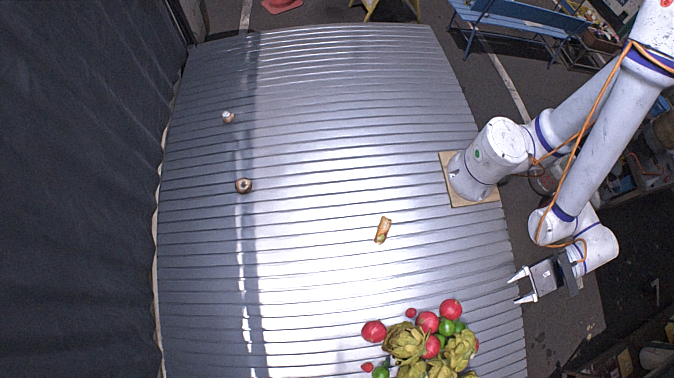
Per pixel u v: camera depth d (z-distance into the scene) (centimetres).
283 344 77.7
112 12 59.3
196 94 109.1
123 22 65.4
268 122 104.0
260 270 85.5
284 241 89.0
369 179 98.3
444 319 74.6
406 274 87.5
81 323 44.5
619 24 246.9
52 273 39.7
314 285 84.6
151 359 66.3
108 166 64.3
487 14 193.1
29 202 34.9
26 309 31.6
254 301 82.0
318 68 114.1
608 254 50.9
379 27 126.1
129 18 68.4
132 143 78.4
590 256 53.3
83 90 51.7
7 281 28.2
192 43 116.5
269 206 92.8
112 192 66.7
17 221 32.3
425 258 89.3
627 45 27.2
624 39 262.1
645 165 134.1
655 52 23.6
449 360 70.0
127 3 66.0
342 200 94.2
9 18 27.4
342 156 99.7
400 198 95.6
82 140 53.2
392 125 106.2
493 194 94.8
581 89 51.2
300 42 120.3
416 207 94.0
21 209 33.2
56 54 40.1
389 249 89.0
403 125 105.0
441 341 73.8
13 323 27.7
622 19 239.4
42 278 36.4
